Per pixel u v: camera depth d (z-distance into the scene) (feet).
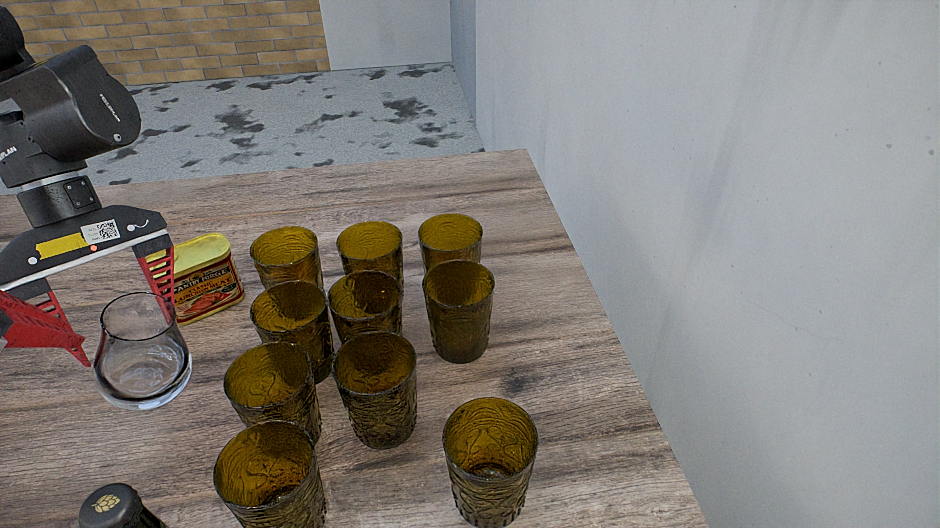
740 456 2.625
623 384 2.091
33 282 1.511
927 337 1.603
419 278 2.576
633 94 3.331
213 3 10.542
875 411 1.816
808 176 1.995
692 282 2.888
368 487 1.799
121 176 8.512
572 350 2.224
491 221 2.909
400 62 11.735
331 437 1.943
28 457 1.909
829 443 2.038
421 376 2.140
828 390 2.014
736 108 2.363
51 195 1.490
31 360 2.244
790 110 2.047
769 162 2.193
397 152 8.904
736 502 2.704
